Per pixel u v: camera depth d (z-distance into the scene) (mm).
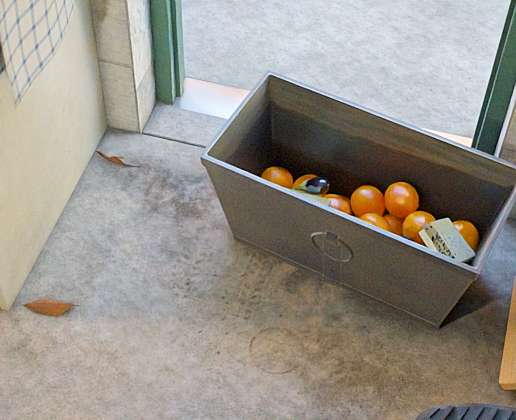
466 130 2529
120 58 2313
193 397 2032
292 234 2120
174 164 2434
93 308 2164
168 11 2336
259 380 2060
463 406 1531
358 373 2074
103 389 2039
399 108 2575
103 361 2081
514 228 2327
